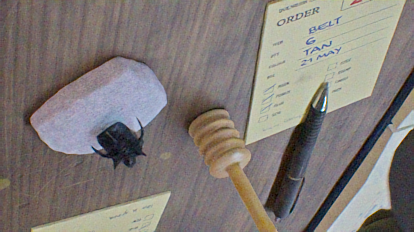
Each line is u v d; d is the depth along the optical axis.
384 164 0.515
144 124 0.346
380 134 0.497
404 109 0.474
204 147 0.383
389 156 0.510
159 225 0.467
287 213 0.510
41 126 0.323
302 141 0.447
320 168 0.506
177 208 0.460
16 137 0.334
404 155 0.076
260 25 0.348
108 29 0.305
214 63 0.356
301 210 0.551
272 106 0.408
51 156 0.358
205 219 0.490
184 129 0.391
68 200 0.397
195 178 0.439
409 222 0.075
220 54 0.353
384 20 0.389
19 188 0.367
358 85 0.432
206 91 0.372
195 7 0.318
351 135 0.487
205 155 0.381
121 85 0.318
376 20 0.385
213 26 0.334
